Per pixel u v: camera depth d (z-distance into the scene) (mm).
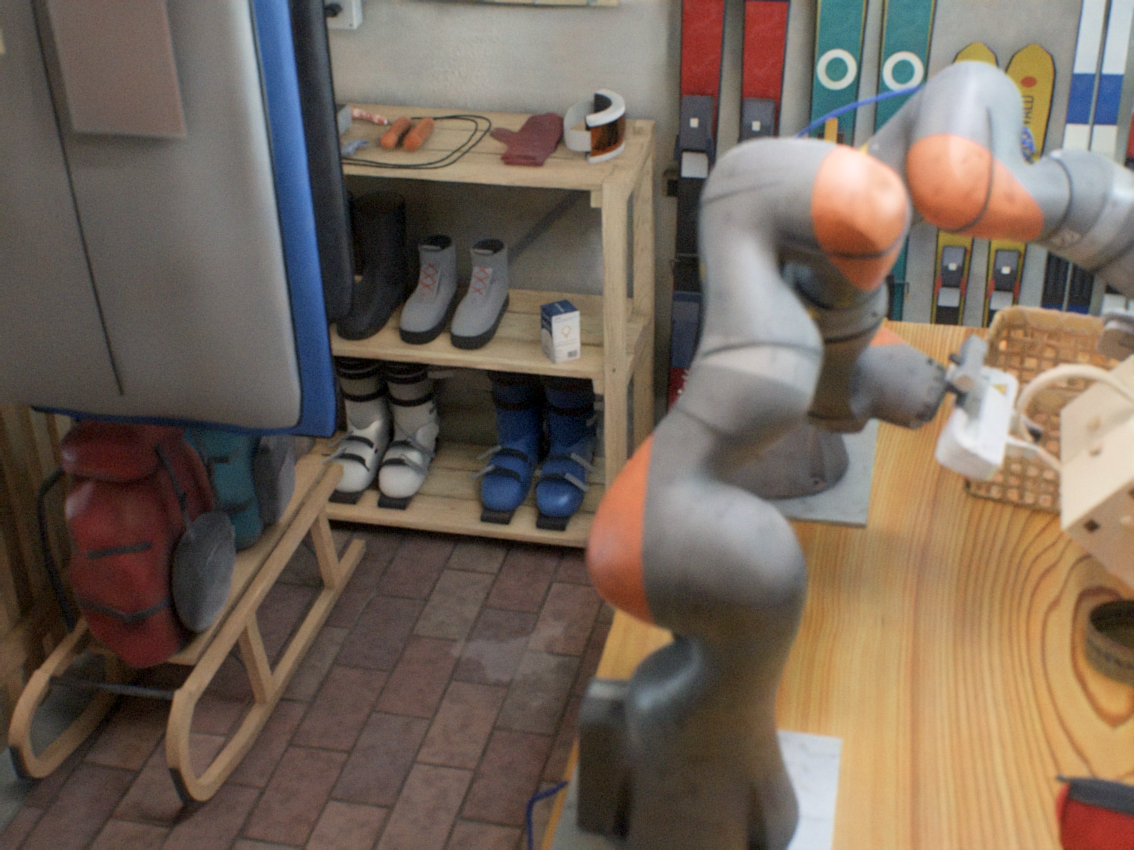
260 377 2584
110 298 2563
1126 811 1882
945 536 2525
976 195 2091
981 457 2138
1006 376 2278
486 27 3563
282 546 3406
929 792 2055
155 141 2399
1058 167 2160
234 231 2461
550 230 3764
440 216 3814
